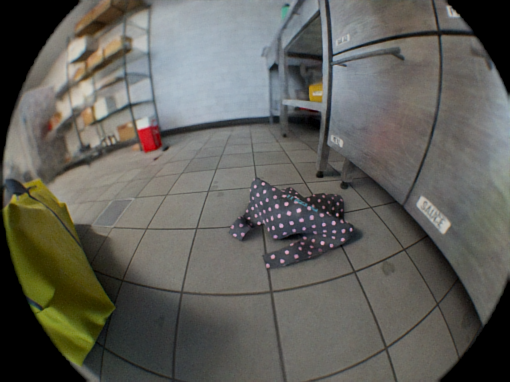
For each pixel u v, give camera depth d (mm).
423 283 188
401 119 186
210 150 1018
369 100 257
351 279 262
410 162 185
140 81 1225
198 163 831
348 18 189
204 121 1738
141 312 185
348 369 102
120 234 367
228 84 1518
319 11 285
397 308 170
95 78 860
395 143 215
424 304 144
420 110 138
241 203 512
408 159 189
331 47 337
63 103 822
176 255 332
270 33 1181
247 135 1322
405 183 202
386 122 226
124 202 532
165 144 1351
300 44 654
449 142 99
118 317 152
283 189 568
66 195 598
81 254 190
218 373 116
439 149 120
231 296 254
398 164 216
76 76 542
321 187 575
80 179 864
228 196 548
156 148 1207
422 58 89
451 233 100
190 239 380
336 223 325
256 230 410
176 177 699
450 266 178
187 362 123
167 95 1455
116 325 134
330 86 421
